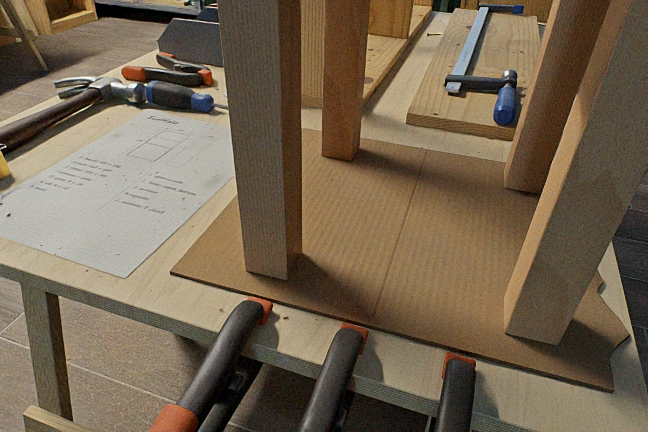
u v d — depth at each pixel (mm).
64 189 512
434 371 336
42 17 2707
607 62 236
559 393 324
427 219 478
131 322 1026
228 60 298
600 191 274
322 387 301
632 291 1142
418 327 363
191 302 384
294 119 336
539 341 355
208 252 428
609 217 281
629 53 229
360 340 332
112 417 847
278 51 284
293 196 370
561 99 457
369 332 363
